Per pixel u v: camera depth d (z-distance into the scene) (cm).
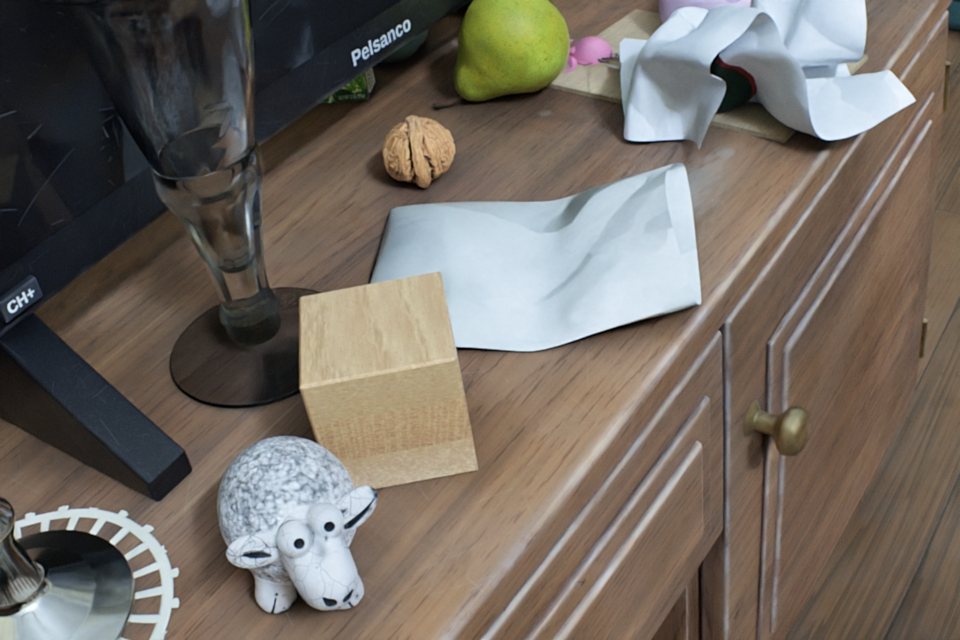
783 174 62.3
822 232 69.6
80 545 45.1
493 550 43.7
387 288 47.8
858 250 75.2
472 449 46.4
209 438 50.9
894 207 81.3
